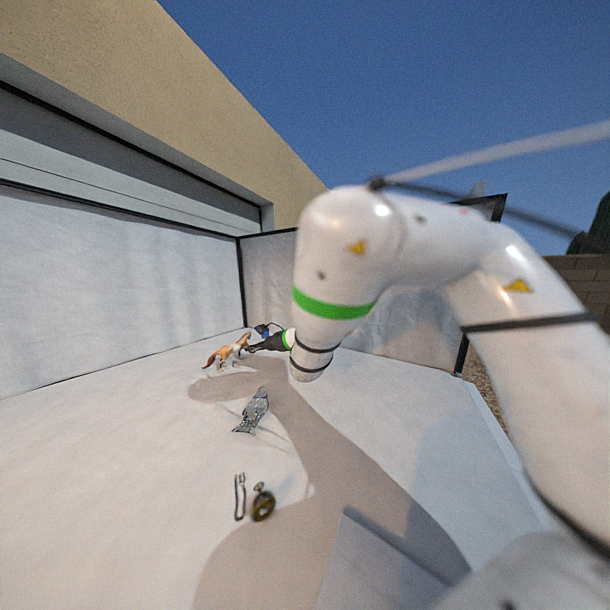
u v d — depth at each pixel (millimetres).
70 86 484
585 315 147
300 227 154
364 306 193
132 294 725
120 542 236
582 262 2222
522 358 158
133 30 568
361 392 553
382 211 124
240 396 528
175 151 717
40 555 224
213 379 613
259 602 194
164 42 634
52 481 305
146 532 246
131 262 710
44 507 271
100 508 270
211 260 985
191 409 474
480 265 186
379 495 291
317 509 272
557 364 143
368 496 289
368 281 157
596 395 128
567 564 111
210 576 210
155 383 587
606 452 118
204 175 885
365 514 267
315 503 279
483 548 235
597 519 117
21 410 463
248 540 239
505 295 169
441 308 662
